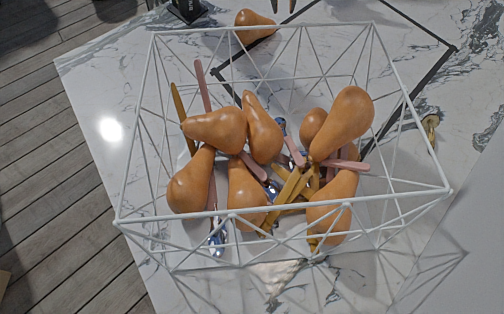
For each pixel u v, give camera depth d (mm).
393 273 370
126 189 427
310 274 368
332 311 346
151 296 352
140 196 421
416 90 542
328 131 368
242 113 402
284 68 568
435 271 299
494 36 631
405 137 484
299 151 433
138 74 554
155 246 384
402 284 363
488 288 198
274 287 360
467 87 548
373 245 352
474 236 274
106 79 546
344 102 353
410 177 444
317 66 572
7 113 1467
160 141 473
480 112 516
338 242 332
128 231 229
